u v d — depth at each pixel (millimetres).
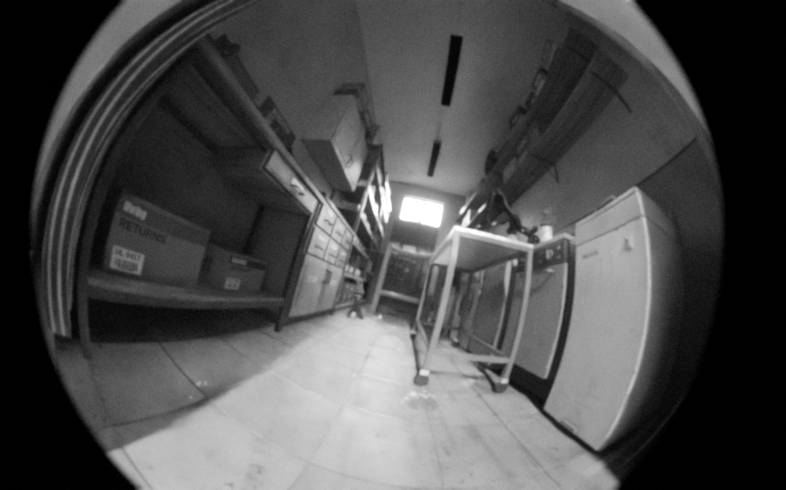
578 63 622
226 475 89
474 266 1637
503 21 995
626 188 538
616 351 220
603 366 246
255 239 1269
